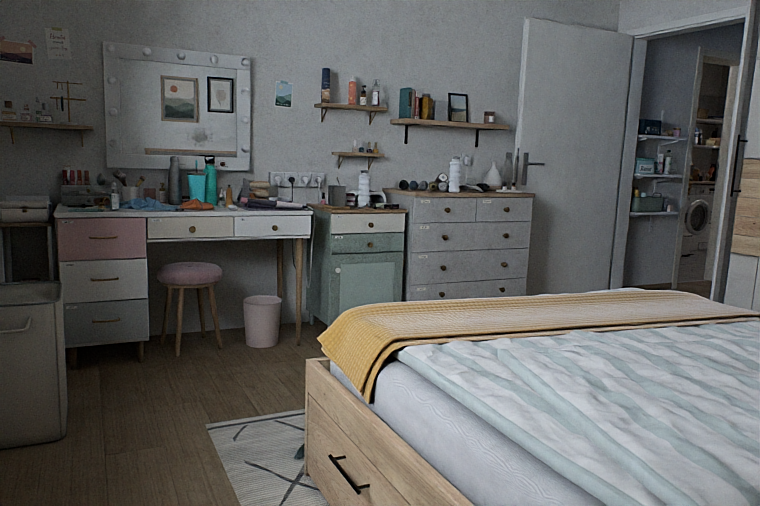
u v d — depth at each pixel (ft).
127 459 6.833
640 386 4.117
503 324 5.753
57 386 7.101
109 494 6.133
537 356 4.689
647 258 16.929
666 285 17.388
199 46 10.925
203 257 11.561
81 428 7.540
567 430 3.739
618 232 15.498
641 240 16.708
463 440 4.056
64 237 9.002
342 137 12.401
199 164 11.113
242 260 11.902
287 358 10.388
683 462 3.078
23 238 10.200
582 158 14.492
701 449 3.179
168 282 10.004
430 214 11.908
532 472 3.533
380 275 11.650
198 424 7.769
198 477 6.513
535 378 4.248
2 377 6.800
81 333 9.317
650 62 15.789
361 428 5.161
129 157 10.579
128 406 8.230
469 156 13.783
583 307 6.623
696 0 13.172
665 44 15.919
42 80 9.955
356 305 11.527
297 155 12.047
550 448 3.509
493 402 4.086
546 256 14.492
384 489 4.809
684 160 16.946
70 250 9.065
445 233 12.132
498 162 14.195
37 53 9.865
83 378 9.160
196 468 6.695
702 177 24.971
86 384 8.935
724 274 10.806
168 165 10.881
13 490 6.141
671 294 7.257
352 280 11.405
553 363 4.537
